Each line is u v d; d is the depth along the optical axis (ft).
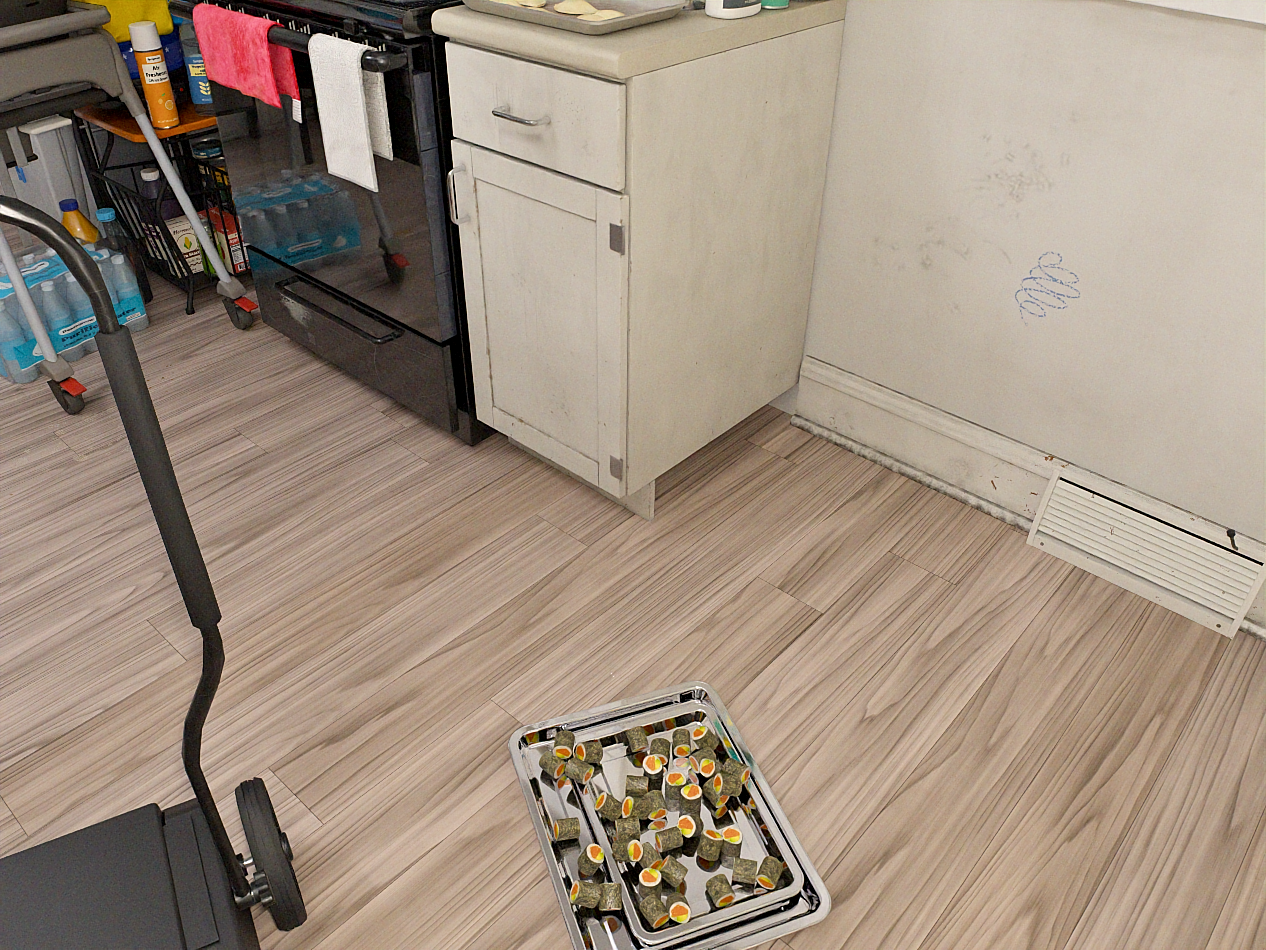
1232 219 4.944
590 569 6.136
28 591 5.883
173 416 7.455
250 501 6.629
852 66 5.977
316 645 5.578
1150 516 5.881
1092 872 4.493
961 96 5.609
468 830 4.637
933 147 5.863
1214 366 5.328
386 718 5.167
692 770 4.918
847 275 6.688
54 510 6.516
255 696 5.268
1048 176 5.481
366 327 7.016
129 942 3.353
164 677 5.361
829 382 7.110
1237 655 5.610
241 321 8.475
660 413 6.078
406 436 7.282
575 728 5.100
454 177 5.825
